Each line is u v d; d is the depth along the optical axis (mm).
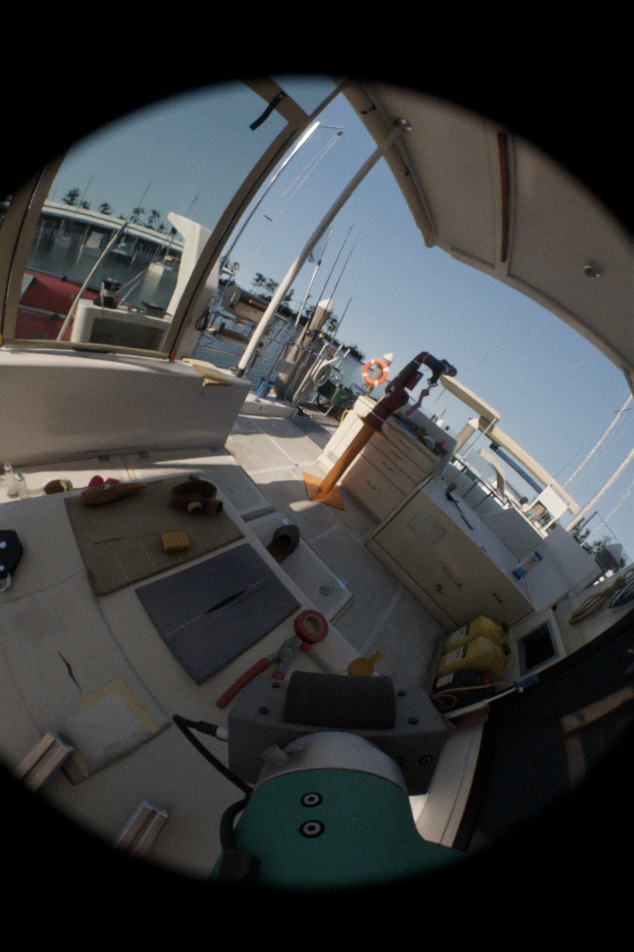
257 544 519
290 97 218
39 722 115
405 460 2159
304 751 81
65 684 168
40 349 450
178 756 177
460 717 932
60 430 588
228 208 498
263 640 363
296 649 365
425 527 1715
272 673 326
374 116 333
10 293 280
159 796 127
